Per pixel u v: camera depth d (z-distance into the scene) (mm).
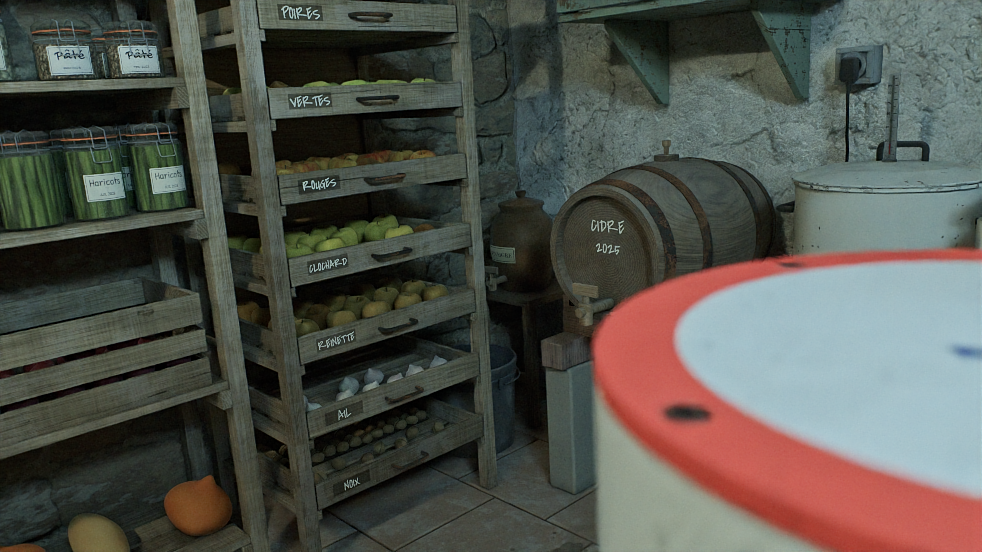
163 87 1500
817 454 72
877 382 88
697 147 2177
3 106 1625
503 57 2592
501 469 2215
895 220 1456
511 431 2347
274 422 1796
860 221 1487
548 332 2738
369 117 2126
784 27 1780
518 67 2597
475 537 1880
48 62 1410
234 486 2043
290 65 2016
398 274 2396
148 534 1786
